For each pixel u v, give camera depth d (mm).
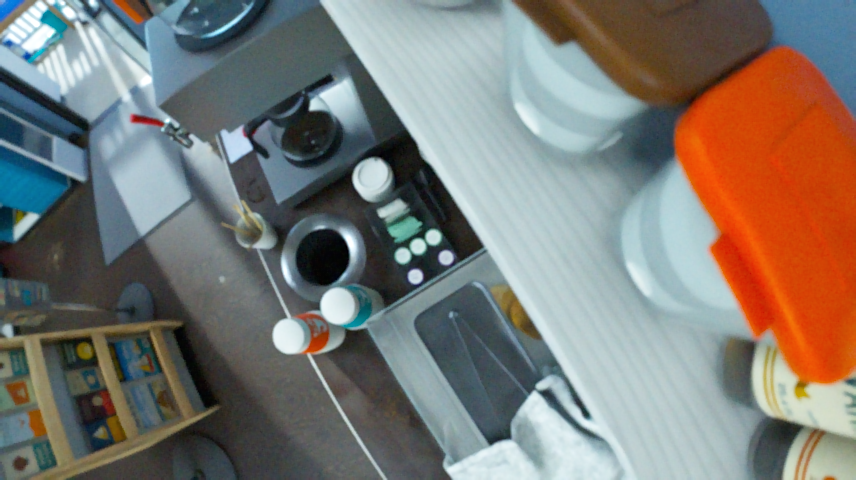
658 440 188
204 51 360
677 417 192
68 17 2256
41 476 580
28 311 860
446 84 250
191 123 406
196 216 1746
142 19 318
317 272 1065
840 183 89
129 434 954
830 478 111
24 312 846
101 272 1654
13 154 1267
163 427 1106
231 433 1466
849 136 96
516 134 240
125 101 1962
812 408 115
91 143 1877
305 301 767
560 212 226
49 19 2040
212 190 1784
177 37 363
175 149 1844
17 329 1503
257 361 1565
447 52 257
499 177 232
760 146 93
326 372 729
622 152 238
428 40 261
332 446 1473
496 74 252
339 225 807
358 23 266
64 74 2091
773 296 85
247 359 1566
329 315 548
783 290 82
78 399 856
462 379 385
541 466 341
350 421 703
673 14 106
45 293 975
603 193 230
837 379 73
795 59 105
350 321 564
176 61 358
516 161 235
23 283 879
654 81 100
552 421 333
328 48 451
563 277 216
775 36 154
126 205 1755
